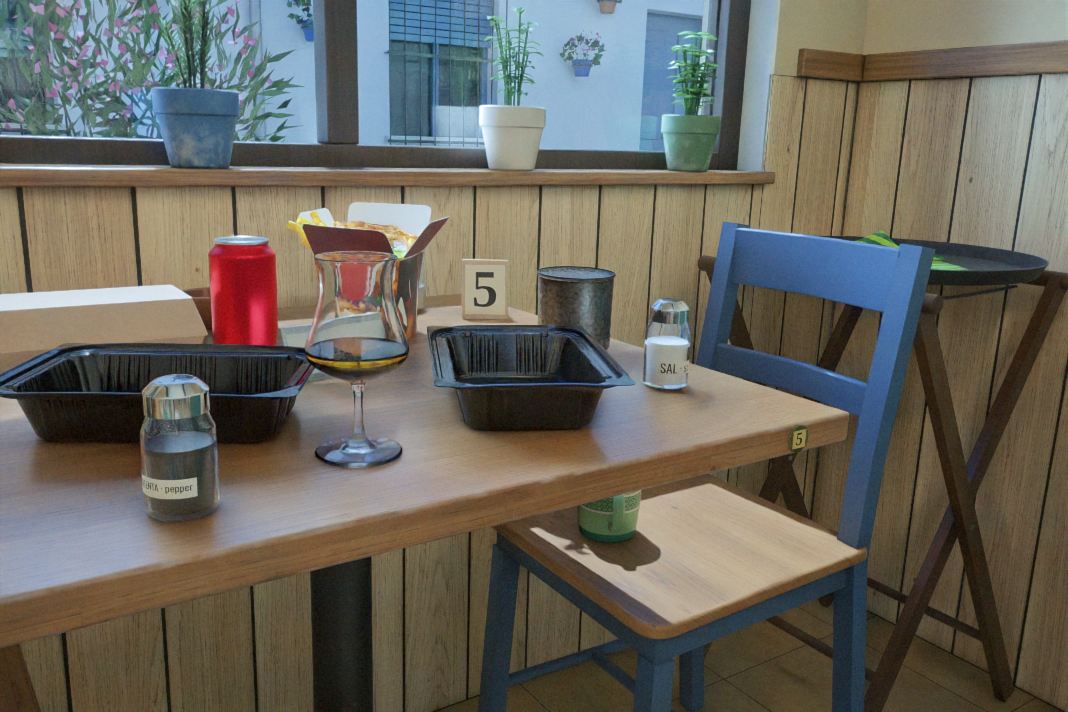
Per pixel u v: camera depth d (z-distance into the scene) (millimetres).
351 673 963
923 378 1323
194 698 1324
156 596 503
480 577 1570
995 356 1670
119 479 617
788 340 1892
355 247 995
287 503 585
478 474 645
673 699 1634
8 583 475
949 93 1689
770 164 1753
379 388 854
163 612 1273
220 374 787
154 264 1168
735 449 747
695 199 1664
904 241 1725
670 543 1202
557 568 1137
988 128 1635
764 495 1747
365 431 730
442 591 1531
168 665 1293
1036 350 1502
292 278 1272
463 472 648
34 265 1093
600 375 765
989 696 1676
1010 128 1603
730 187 1707
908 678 1723
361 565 943
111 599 490
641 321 1653
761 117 1742
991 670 1630
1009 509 1677
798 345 1914
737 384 906
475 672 1609
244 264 909
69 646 1210
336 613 943
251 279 915
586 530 1208
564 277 991
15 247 1079
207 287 1126
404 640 1511
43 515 558
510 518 630
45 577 482
